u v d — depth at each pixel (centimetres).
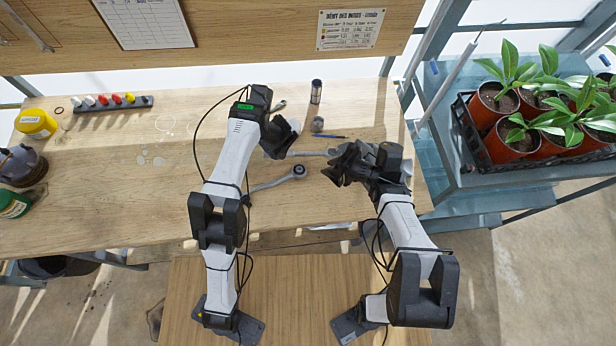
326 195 91.6
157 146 95.8
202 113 102.4
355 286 82.5
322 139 100.4
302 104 106.5
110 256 127.7
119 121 99.2
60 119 98.3
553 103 78.2
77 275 151.5
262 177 93.0
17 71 88.8
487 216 170.8
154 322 150.5
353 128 103.1
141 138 96.8
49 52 84.3
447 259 43.3
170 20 78.3
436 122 101.2
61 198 86.6
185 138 97.7
